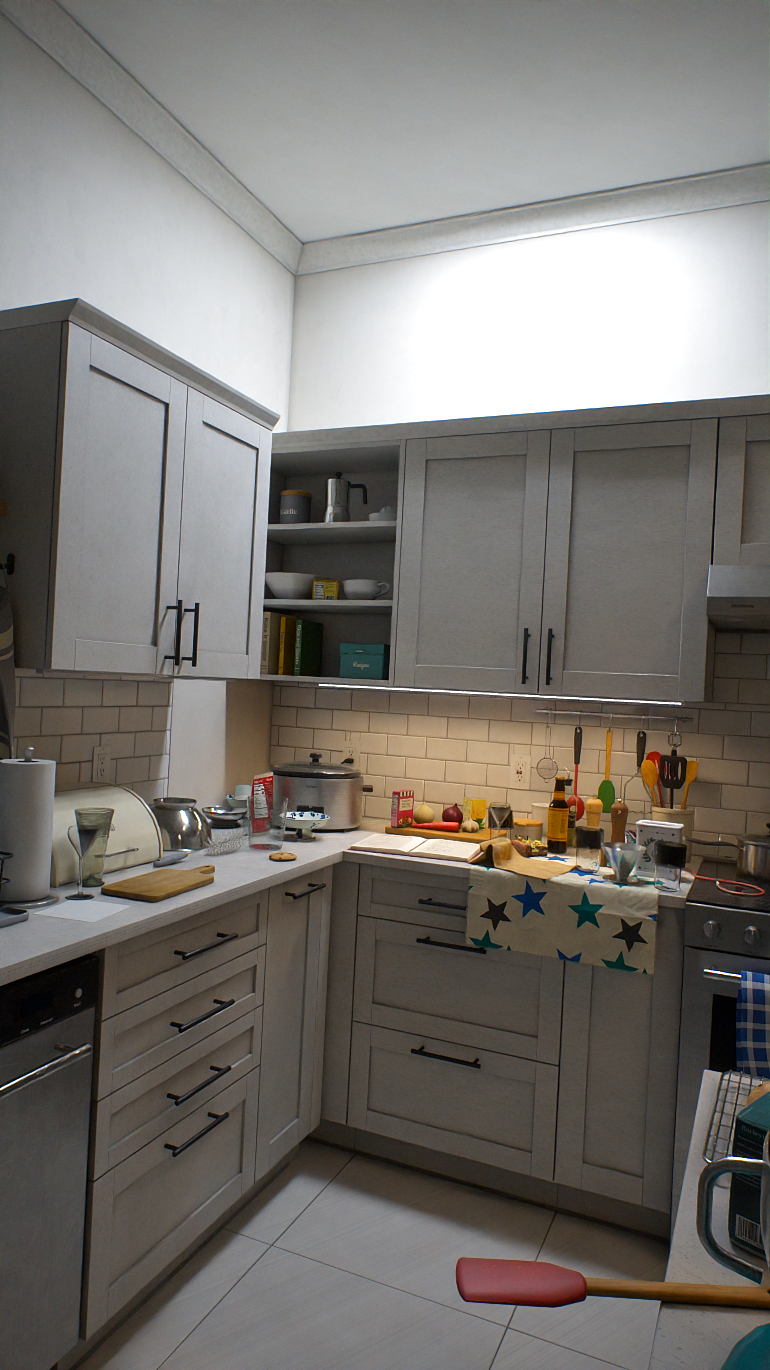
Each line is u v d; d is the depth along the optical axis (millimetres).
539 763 2919
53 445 1928
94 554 2036
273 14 2192
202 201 2870
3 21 2124
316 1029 2540
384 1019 2545
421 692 3168
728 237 2792
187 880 2045
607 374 2935
